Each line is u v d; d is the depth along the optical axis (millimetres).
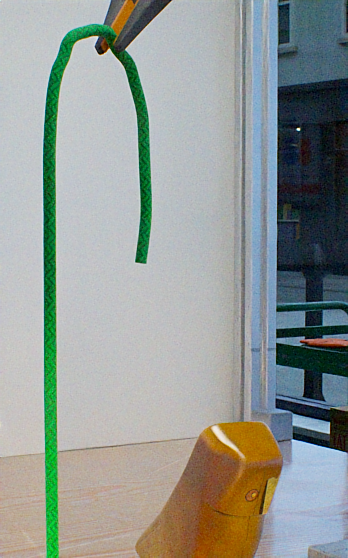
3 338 1554
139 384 1654
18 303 1562
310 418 4016
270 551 1135
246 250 1693
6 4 1535
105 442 1632
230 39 1700
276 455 896
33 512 1278
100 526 1224
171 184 1664
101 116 1608
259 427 922
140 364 1653
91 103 1600
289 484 1412
